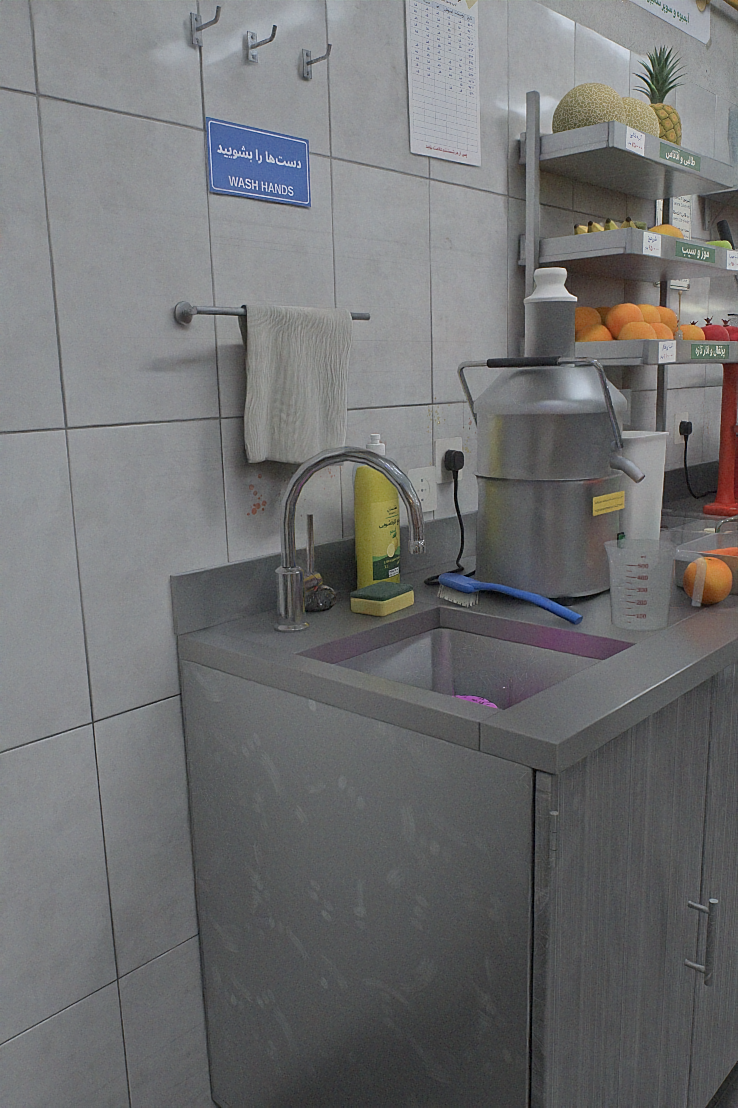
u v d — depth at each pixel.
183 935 1.418
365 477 1.482
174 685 1.350
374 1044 1.182
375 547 1.500
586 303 2.089
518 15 1.778
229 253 1.333
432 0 1.585
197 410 1.324
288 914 1.262
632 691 1.049
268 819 1.257
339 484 1.559
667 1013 1.243
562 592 1.438
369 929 1.150
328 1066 1.258
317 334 1.387
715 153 2.506
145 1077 1.394
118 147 1.182
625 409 1.452
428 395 1.708
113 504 1.240
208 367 1.329
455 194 1.699
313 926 1.228
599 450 1.415
